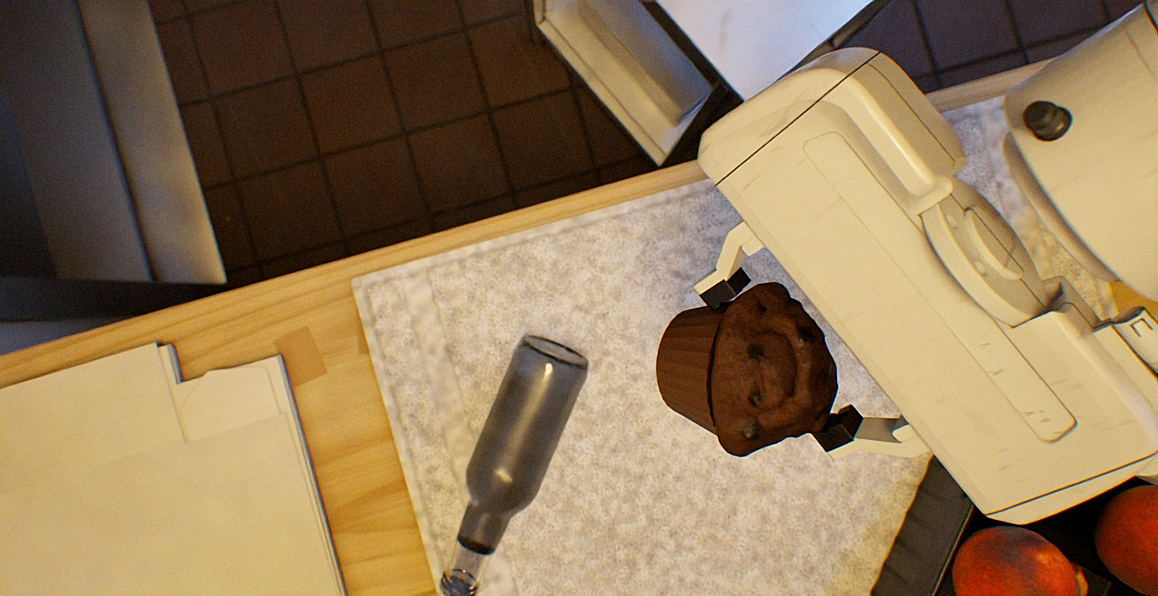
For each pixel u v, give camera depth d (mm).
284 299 670
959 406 338
